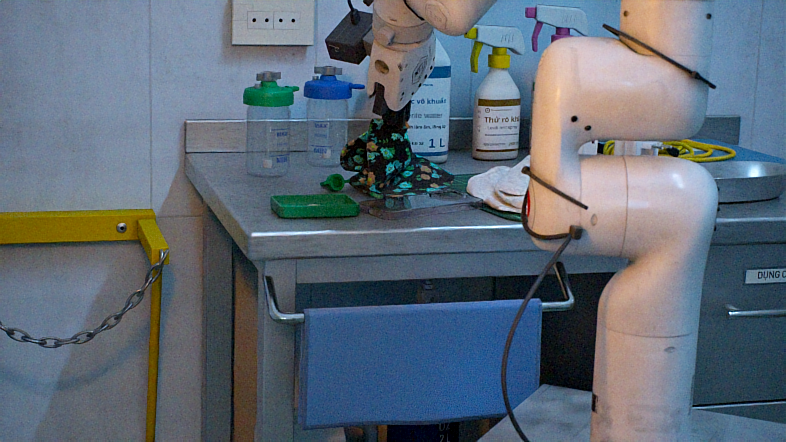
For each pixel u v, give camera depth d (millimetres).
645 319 1352
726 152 2271
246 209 1820
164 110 2201
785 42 2448
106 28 2153
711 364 1927
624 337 1364
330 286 2328
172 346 2280
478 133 2216
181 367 2291
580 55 1322
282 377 1774
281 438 1790
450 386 1770
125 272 2236
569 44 1334
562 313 2105
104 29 2153
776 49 2446
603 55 1322
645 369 1362
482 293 2399
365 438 2230
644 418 1371
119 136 2191
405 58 1787
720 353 1927
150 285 2252
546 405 1630
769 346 1944
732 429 1572
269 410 1778
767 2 2424
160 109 2199
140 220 2174
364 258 1780
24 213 2162
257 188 1955
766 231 1872
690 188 1335
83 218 2162
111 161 2195
